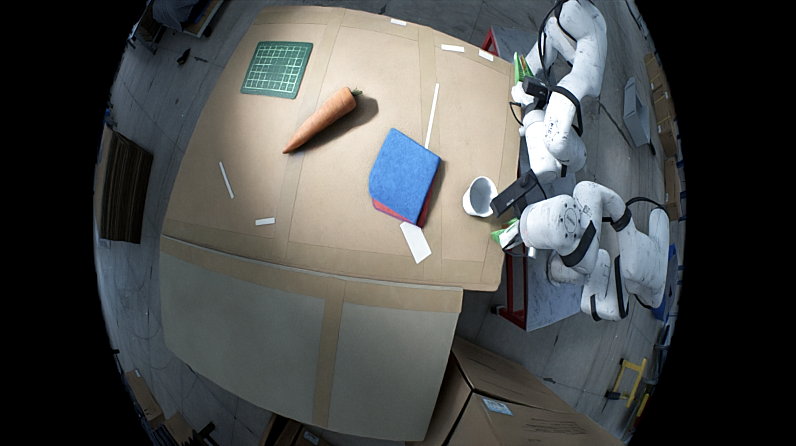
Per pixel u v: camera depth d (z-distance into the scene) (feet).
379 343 2.189
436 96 2.354
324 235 2.270
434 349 2.184
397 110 2.349
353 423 2.127
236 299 2.207
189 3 3.076
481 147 2.327
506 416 1.674
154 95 4.419
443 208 2.287
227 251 2.256
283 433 3.356
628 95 4.148
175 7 2.781
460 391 2.217
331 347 2.179
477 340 4.022
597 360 3.931
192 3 3.187
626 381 3.814
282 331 2.190
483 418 1.632
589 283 1.939
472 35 4.416
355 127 2.337
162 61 4.511
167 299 2.189
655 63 3.441
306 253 2.255
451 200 2.292
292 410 2.129
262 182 2.304
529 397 2.243
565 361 3.959
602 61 1.120
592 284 1.895
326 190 2.297
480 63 2.393
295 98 2.362
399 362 2.176
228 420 3.849
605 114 4.349
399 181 2.246
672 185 3.586
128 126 4.388
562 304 2.805
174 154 4.264
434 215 2.278
